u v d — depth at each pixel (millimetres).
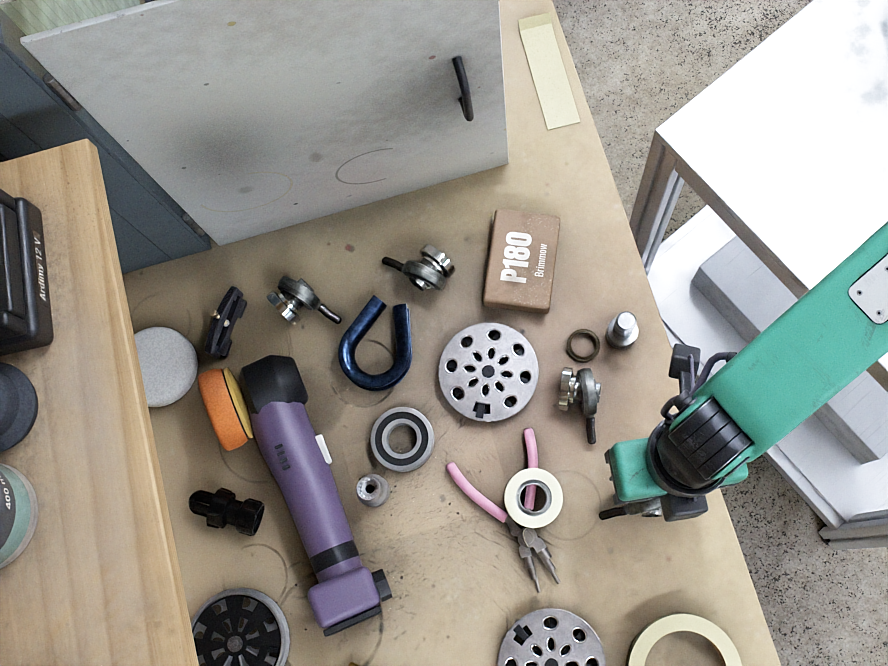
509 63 1182
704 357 1837
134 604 642
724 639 985
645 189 1396
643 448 916
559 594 1024
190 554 1048
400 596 1029
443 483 1058
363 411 1080
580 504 1047
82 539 653
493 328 1085
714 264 1778
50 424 674
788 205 1196
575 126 1158
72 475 665
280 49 791
